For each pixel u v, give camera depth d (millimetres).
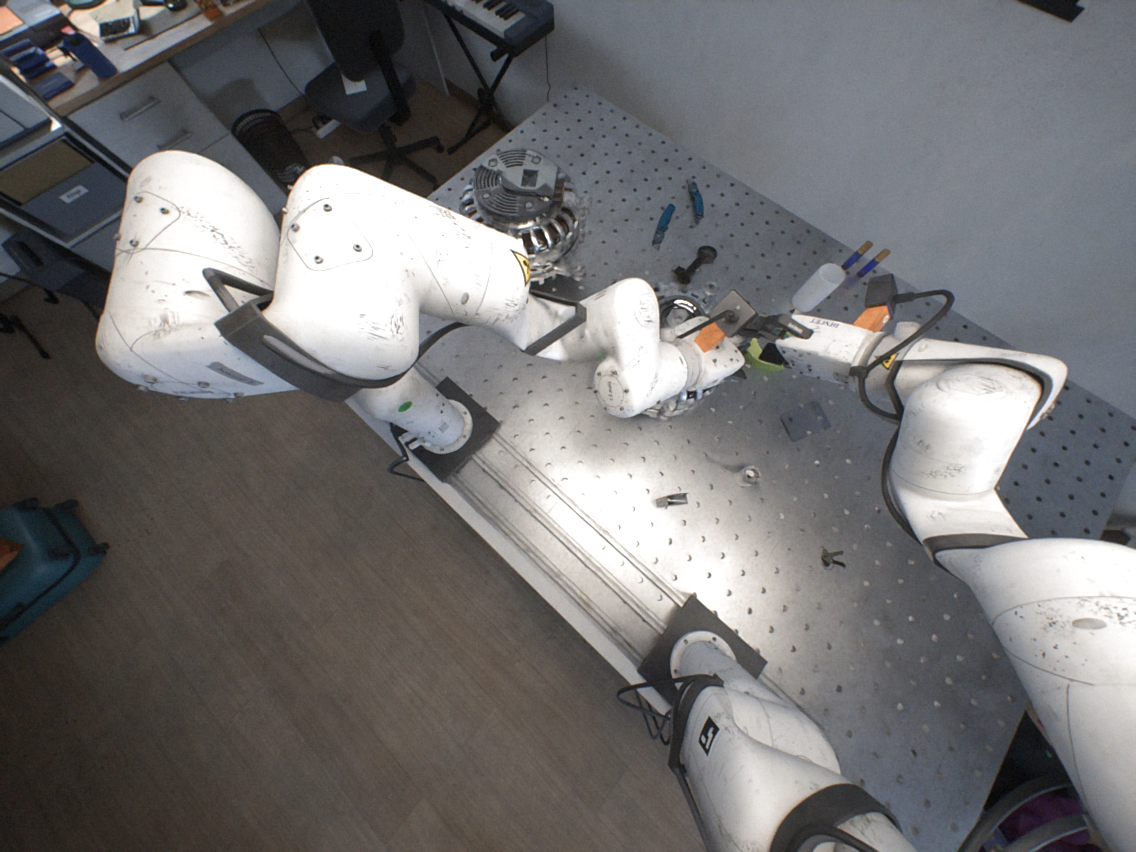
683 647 681
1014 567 225
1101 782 169
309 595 1556
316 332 209
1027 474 813
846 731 685
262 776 1377
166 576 1577
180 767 1385
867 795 317
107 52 1445
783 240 997
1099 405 860
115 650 1497
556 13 1588
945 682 698
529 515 785
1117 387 1237
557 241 785
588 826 1336
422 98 2427
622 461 819
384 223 234
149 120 1529
